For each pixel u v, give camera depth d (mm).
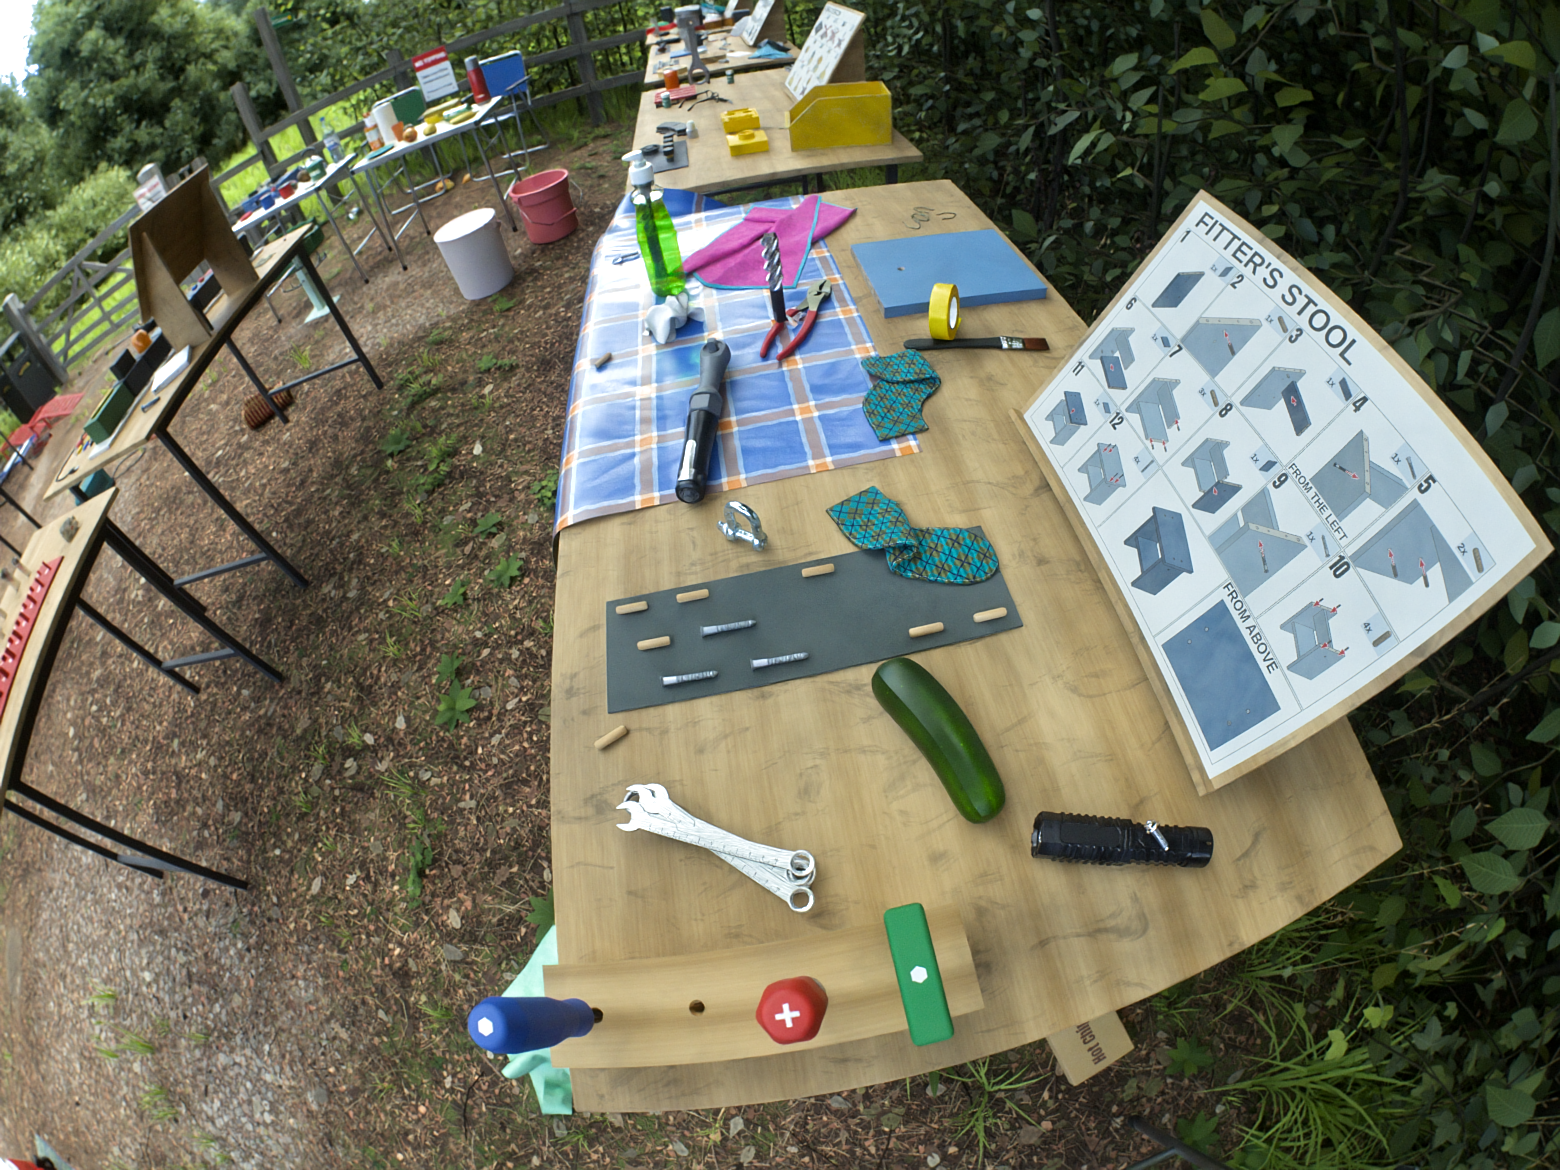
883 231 998
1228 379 444
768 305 872
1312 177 858
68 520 779
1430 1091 343
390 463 1920
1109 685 488
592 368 816
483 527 1673
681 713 509
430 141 2460
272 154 3572
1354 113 1198
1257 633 397
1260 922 348
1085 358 591
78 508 849
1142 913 373
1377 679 307
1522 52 244
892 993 311
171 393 1069
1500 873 313
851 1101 813
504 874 1096
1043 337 783
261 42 10748
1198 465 465
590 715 513
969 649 523
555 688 530
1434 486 284
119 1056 623
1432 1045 392
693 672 529
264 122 12468
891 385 733
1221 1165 444
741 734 494
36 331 3357
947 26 1888
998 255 892
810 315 827
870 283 864
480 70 2580
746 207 1091
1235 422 436
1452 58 363
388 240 3411
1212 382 458
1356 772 400
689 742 493
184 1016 777
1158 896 378
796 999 218
